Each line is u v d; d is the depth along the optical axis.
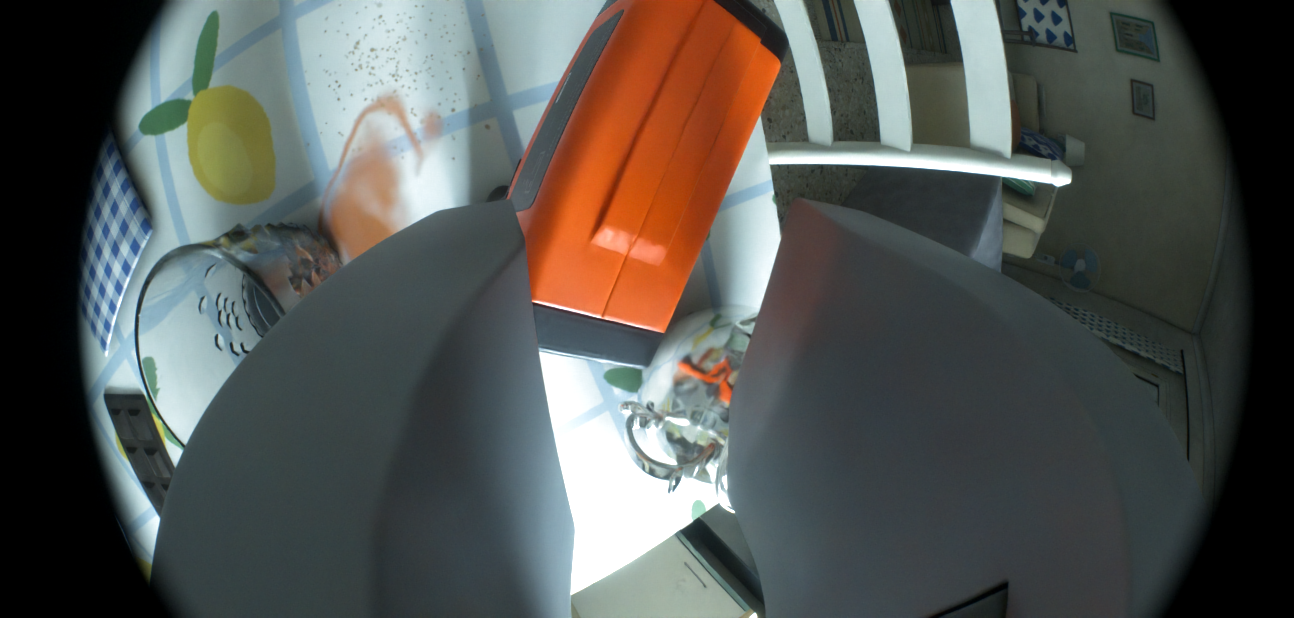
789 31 0.449
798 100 1.253
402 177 0.158
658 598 1.129
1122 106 1.240
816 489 0.056
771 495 0.069
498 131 0.178
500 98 0.172
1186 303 1.126
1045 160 0.281
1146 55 0.764
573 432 0.258
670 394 0.204
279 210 0.124
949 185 0.861
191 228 0.090
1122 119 1.296
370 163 0.146
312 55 0.108
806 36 0.434
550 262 0.076
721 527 1.363
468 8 0.144
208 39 0.059
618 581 1.216
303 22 0.096
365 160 0.144
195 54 0.057
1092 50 1.245
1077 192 1.999
